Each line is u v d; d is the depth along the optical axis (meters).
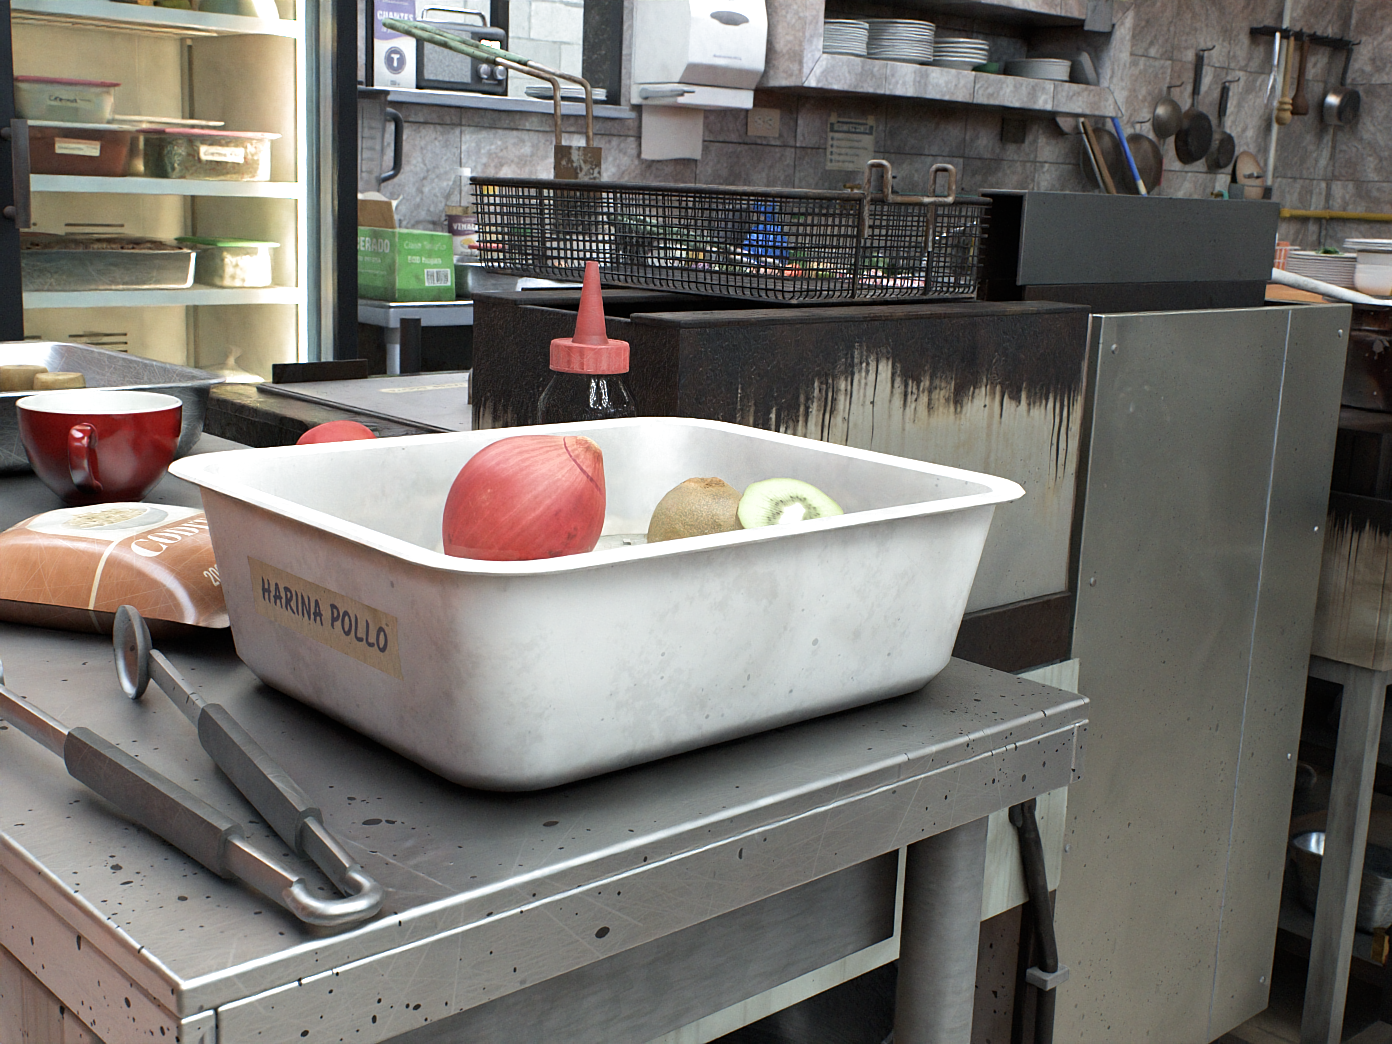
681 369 1.037
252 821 0.590
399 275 2.867
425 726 0.617
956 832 0.776
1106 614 1.469
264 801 0.580
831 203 1.180
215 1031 0.483
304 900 0.505
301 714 0.707
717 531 0.832
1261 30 5.719
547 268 1.434
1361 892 2.212
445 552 0.751
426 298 2.915
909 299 1.266
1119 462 1.440
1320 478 1.705
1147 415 1.457
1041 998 1.430
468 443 0.835
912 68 4.149
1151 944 1.633
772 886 0.643
